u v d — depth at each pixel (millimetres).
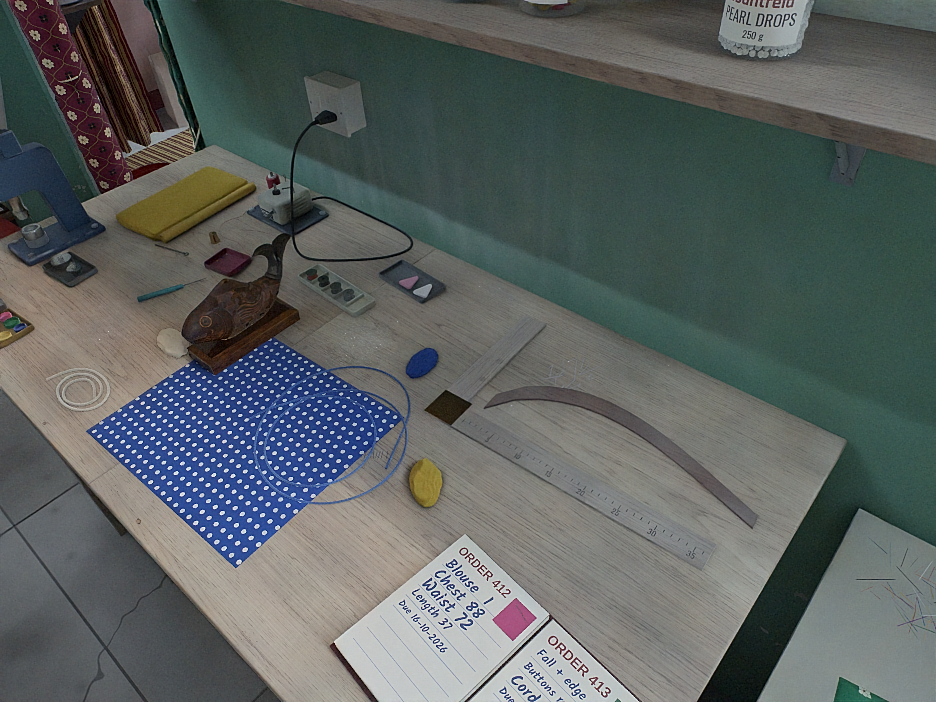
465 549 791
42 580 1766
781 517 815
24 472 2035
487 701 671
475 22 681
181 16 1432
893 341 781
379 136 1207
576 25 658
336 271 1235
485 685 682
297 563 805
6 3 2072
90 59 2762
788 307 848
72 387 1048
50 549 1834
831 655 791
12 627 1676
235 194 1430
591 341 1061
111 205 1458
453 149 1097
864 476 912
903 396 810
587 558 789
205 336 1028
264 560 810
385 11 727
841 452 883
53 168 1284
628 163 888
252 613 762
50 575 1780
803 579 1105
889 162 681
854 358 826
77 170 2482
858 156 691
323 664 716
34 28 2072
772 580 1158
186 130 3736
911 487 872
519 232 1101
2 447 2113
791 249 802
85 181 2520
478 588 755
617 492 847
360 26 1084
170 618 1671
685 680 684
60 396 1035
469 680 683
